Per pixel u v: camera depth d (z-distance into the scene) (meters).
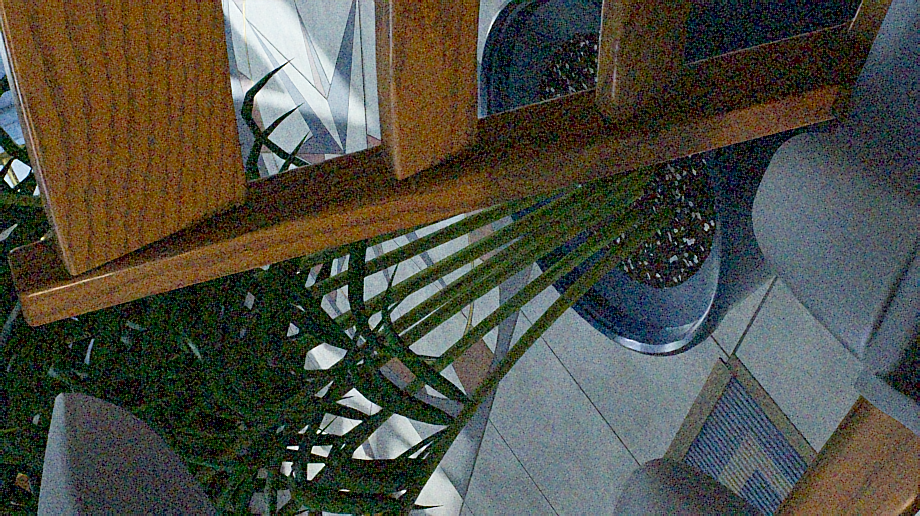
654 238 1.063
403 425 2.905
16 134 4.120
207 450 0.816
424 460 0.853
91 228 0.471
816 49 0.619
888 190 0.142
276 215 0.513
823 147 0.153
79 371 0.799
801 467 1.560
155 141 0.466
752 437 1.634
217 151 0.487
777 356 1.515
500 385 2.309
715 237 0.985
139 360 0.746
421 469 0.858
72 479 0.093
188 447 0.744
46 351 0.642
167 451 0.104
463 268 2.244
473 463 2.598
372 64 2.237
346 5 2.233
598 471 2.089
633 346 1.097
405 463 0.835
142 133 0.460
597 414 2.008
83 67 0.424
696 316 1.034
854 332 0.143
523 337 0.929
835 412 1.454
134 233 0.485
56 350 0.685
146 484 0.096
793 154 0.156
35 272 0.481
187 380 0.762
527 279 2.040
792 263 0.152
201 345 0.717
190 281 0.515
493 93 1.154
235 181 0.501
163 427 0.684
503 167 0.545
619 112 0.562
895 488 0.250
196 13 0.439
